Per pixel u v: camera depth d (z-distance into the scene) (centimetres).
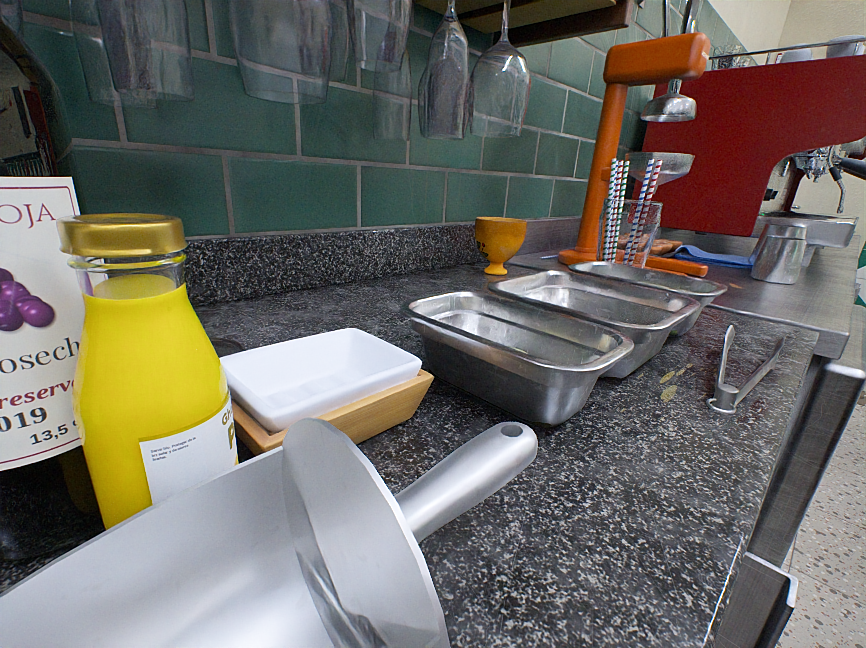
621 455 28.0
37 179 15.3
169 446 15.8
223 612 15.1
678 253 109.2
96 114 41.8
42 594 12.2
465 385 33.1
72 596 12.7
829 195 225.1
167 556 14.3
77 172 42.0
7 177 14.5
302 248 59.4
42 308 16.1
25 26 36.9
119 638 13.4
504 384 29.9
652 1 115.4
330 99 58.4
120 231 13.7
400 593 10.7
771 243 85.8
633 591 18.6
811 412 62.9
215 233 52.7
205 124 48.7
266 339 43.2
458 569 19.2
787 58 102.0
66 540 19.4
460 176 81.1
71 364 17.3
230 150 51.4
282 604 16.0
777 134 103.7
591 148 114.2
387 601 11.4
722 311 63.3
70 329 17.1
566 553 20.3
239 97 50.4
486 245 75.1
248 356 28.0
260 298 56.4
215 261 51.6
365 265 68.1
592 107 108.6
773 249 85.4
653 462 27.5
